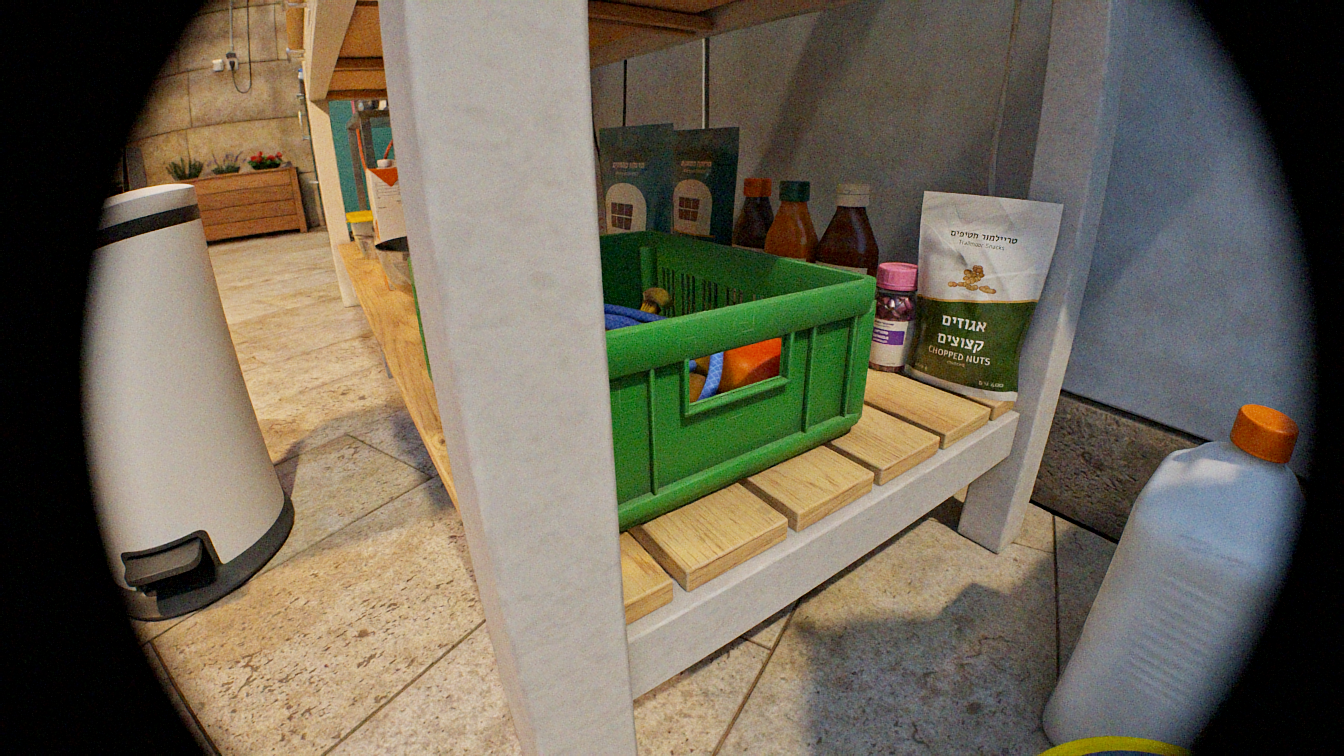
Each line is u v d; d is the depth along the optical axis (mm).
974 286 524
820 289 396
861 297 420
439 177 156
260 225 3339
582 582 239
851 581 587
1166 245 521
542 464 208
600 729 278
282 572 576
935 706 441
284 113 3462
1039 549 627
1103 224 569
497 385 187
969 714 431
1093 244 506
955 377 561
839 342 433
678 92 1136
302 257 2570
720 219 840
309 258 2531
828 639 514
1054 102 462
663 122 1204
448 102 150
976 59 637
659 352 319
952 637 510
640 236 681
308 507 693
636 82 1255
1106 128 450
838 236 644
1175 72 468
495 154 163
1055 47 447
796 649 504
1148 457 580
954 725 423
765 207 756
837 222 640
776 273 517
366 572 586
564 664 248
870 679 470
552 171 176
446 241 163
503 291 178
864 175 817
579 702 262
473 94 154
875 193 809
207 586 526
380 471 783
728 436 388
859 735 420
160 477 485
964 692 452
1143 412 576
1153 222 527
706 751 411
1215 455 330
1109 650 344
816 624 532
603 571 244
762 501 390
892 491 432
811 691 461
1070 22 430
